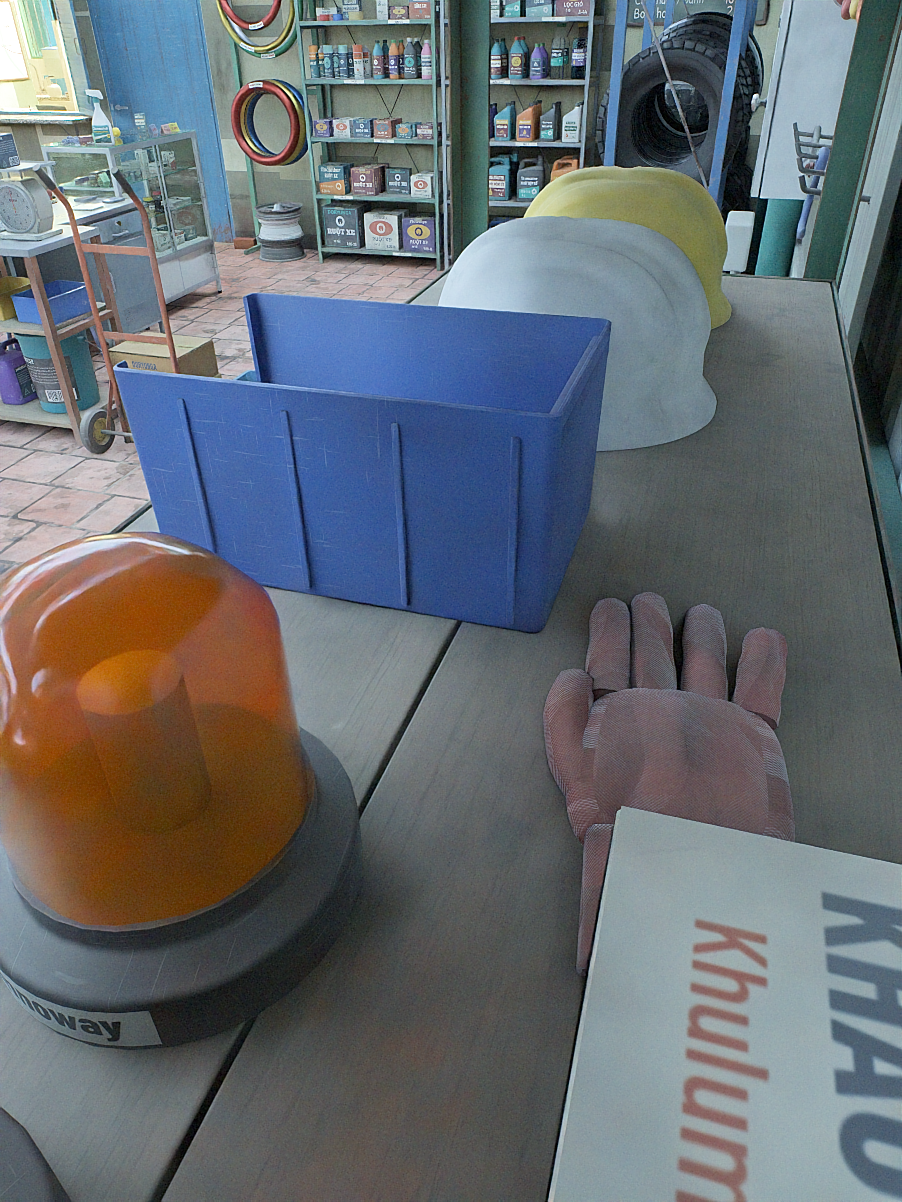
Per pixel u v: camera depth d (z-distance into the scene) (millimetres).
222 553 480
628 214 814
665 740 352
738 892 209
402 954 295
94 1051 269
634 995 187
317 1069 264
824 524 538
